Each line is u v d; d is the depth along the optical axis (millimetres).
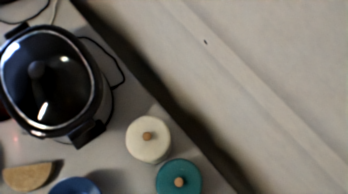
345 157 335
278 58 310
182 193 693
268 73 349
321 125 331
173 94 932
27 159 863
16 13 1003
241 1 296
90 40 967
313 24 237
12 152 870
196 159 858
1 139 881
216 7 344
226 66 437
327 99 289
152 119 748
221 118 657
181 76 696
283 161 515
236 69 416
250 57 359
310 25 240
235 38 357
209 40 424
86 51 774
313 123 342
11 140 880
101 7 933
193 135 1175
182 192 693
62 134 713
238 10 311
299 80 306
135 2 595
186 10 419
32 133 716
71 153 867
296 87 320
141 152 724
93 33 979
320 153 379
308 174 461
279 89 354
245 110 498
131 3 624
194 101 760
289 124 396
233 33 353
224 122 659
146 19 613
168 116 896
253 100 441
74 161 860
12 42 785
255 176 770
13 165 859
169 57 668
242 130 589
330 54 244
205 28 408
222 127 705
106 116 832
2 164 860
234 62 405
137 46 883
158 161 807
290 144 439
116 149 869
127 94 917
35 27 796
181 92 815
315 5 222
